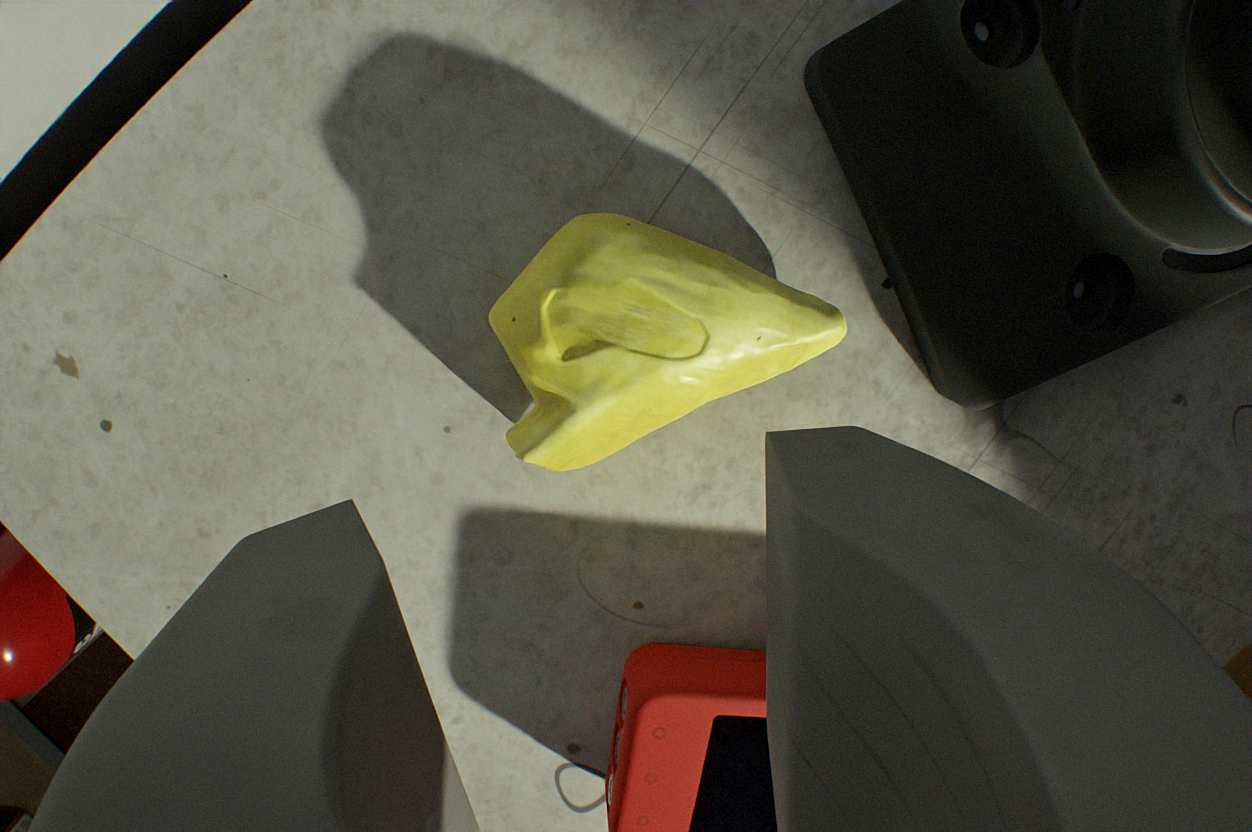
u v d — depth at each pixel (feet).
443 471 0.734
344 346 0.701
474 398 0.718
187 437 0.715
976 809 0.173
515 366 0.663
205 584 0.262
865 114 0.630
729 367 0.626
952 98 0.629
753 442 0.741
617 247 0.593
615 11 0.640
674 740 0.709
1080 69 0.619
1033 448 0.757
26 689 1.516
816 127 0.671
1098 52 0.598
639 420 0.638
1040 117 0.636
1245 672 0.846
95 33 0.593
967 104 0.631
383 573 0.245
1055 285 0.674
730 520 0.760
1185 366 0.744
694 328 0.601
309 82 0.642
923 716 0.203
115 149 0.646
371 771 0.202
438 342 0.704
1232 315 0.732
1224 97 0.539
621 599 0.776
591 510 0.751
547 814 0.840
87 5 0.551
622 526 0.756
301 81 0.642
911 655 0.204
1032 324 0.682
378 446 0.726
